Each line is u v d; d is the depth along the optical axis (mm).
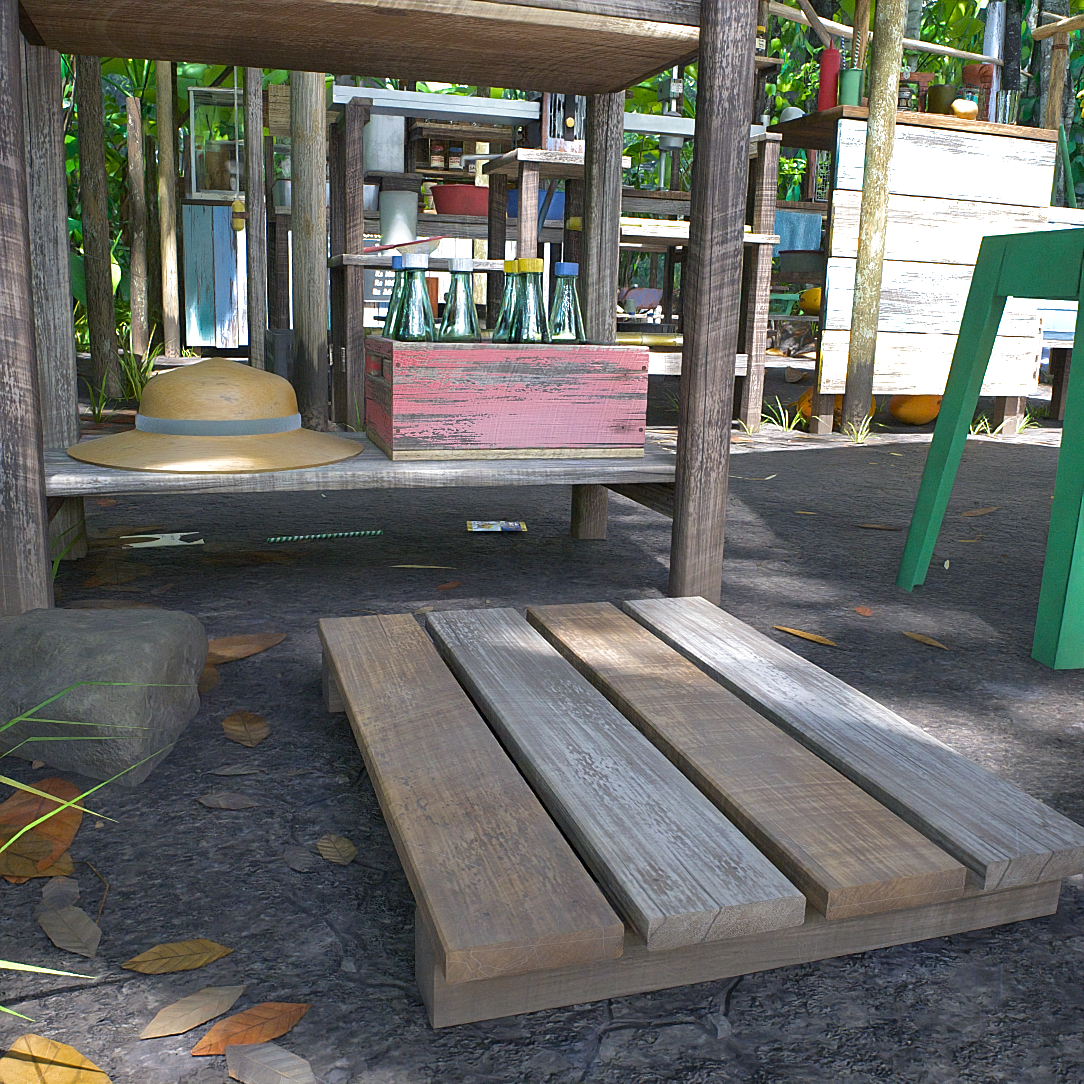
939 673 1040
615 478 1230
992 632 1182
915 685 1005
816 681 822
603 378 1272
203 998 520
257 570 1354
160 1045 487
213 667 988
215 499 1817
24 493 1000
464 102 2716
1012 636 1169
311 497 1861
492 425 1246
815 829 585
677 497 1246
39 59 1236
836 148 2899
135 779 749
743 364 3034
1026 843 574
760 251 2943
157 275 7719
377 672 814
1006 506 1989
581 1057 491
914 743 707
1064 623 1056
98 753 745
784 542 1614
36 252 1283
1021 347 3182
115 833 682
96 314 3475
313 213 2447
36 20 1104
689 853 556
